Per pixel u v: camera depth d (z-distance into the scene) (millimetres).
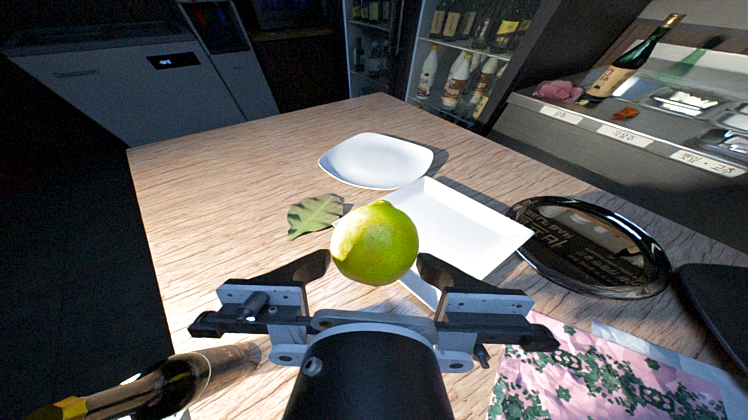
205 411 244
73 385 811
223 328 103
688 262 373
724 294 322
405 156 556
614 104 632
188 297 326
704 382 263
